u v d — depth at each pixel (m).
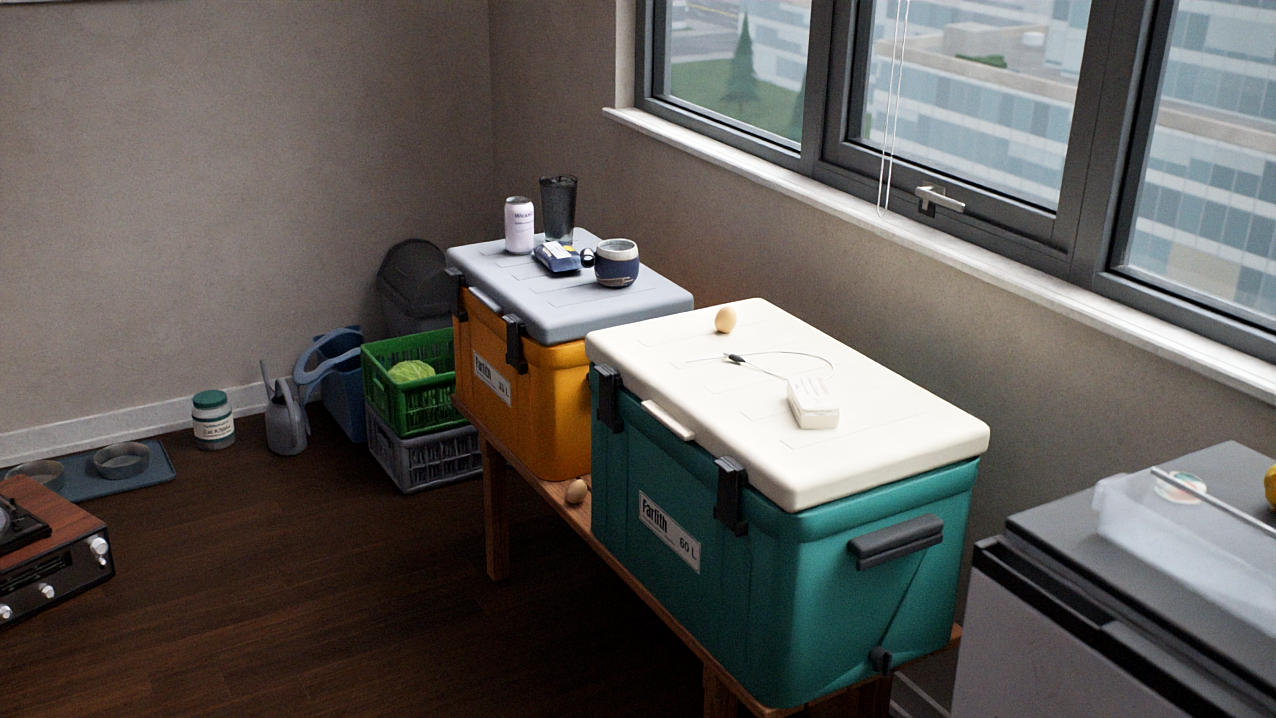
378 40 3.567
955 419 1.941
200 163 3.439
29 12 3.095
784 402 1.983
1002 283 2.051
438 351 3.639
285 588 2.937
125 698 2.571
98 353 3.489
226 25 3.341
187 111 3.371
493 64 3.749
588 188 3.356
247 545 3.104
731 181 2.740
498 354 2.633
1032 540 1.373
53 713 2.526
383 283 3.701
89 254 3.378
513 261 2.722
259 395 3.767
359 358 3.845
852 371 2.101
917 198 2.306
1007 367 2.112
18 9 3.080
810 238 2.527
